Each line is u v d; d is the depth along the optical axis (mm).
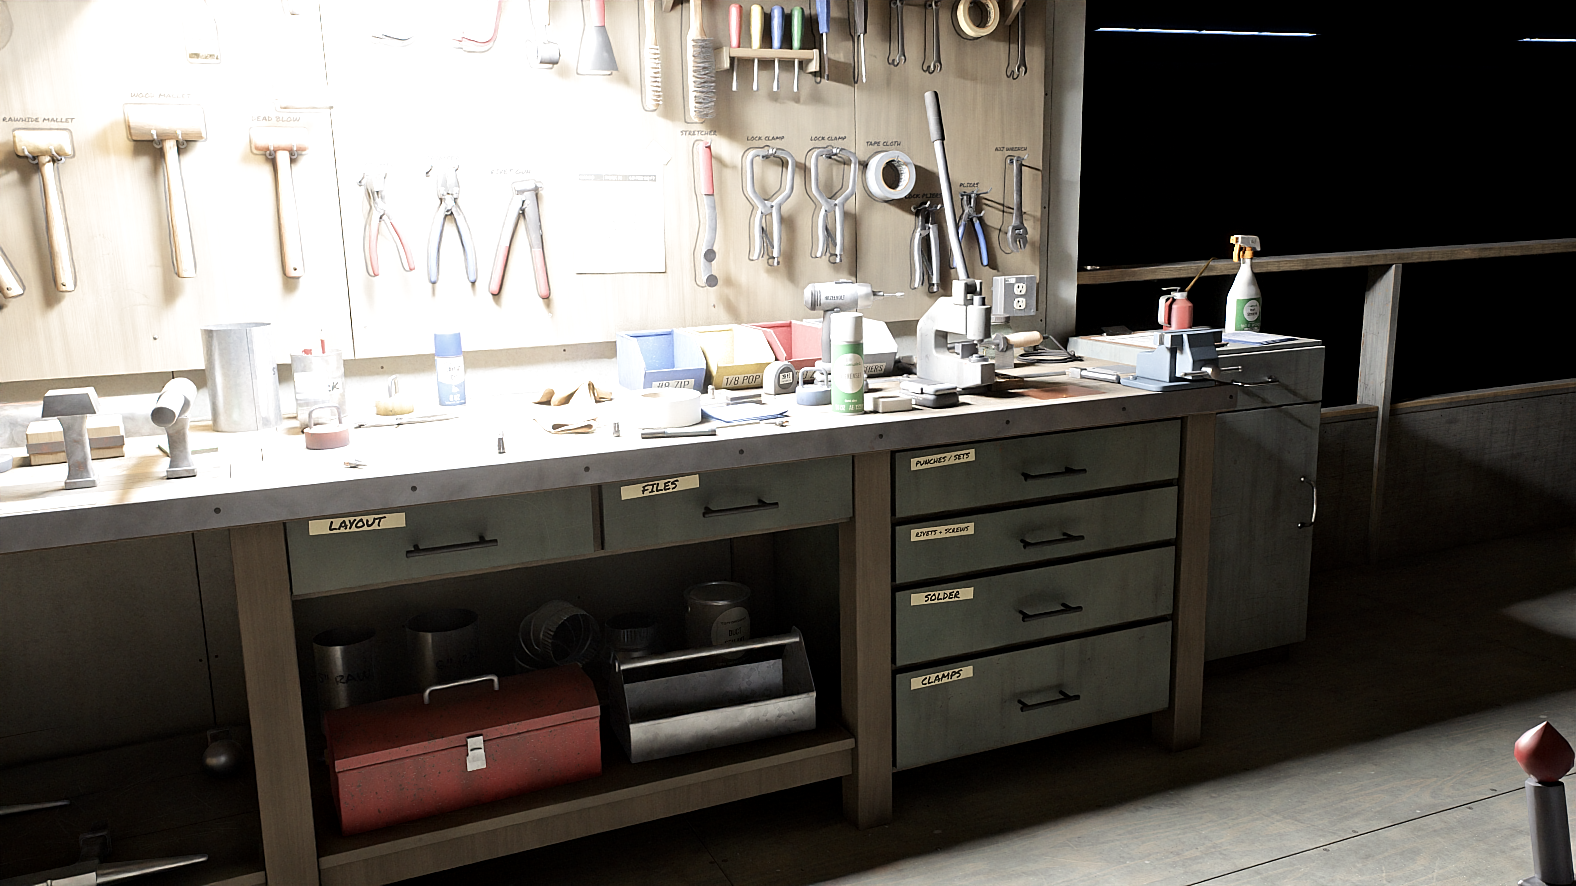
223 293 2516
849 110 3003
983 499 2536
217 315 2519
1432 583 4038
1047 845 2487
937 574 2523
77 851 2161
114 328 2450
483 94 2650
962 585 2554
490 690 2346
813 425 2320
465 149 2655
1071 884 2349
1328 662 3398
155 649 2618
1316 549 4137
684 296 2916
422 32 2580
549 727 2309
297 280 2567
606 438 2239
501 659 2929
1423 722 3021
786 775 2483
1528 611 3770
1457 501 4374
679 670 2887
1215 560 3178
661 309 2899
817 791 2724
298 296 2573
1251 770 2788
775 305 3016
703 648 2534
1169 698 2867
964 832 2542
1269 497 3215
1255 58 21901
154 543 2580
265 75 2476
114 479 1993
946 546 2520
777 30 2838
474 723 2257
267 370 2390
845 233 3058
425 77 2598
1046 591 2646
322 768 2439
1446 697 3163
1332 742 2920
